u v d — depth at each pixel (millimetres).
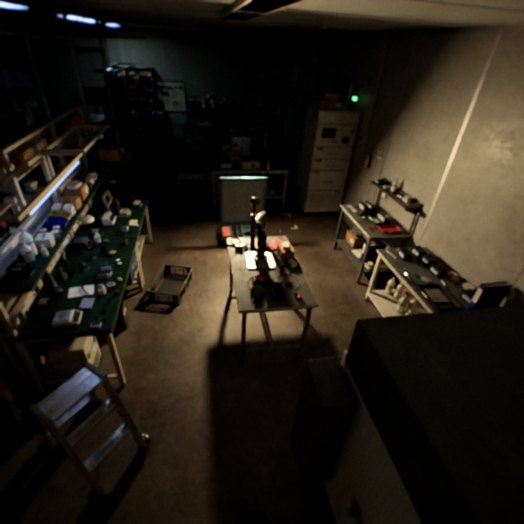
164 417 2824
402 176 4405
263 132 10446
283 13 3134
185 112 12213
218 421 2821
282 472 2513
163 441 2656
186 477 2447
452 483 827
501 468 854
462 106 3357
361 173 5507
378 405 1171
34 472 2418
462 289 3314
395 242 4644
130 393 2995
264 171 6198
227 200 4790
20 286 2302
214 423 2805
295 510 2312
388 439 1117
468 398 1025
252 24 5262
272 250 3735
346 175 5964
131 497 2321
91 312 2771
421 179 4032
